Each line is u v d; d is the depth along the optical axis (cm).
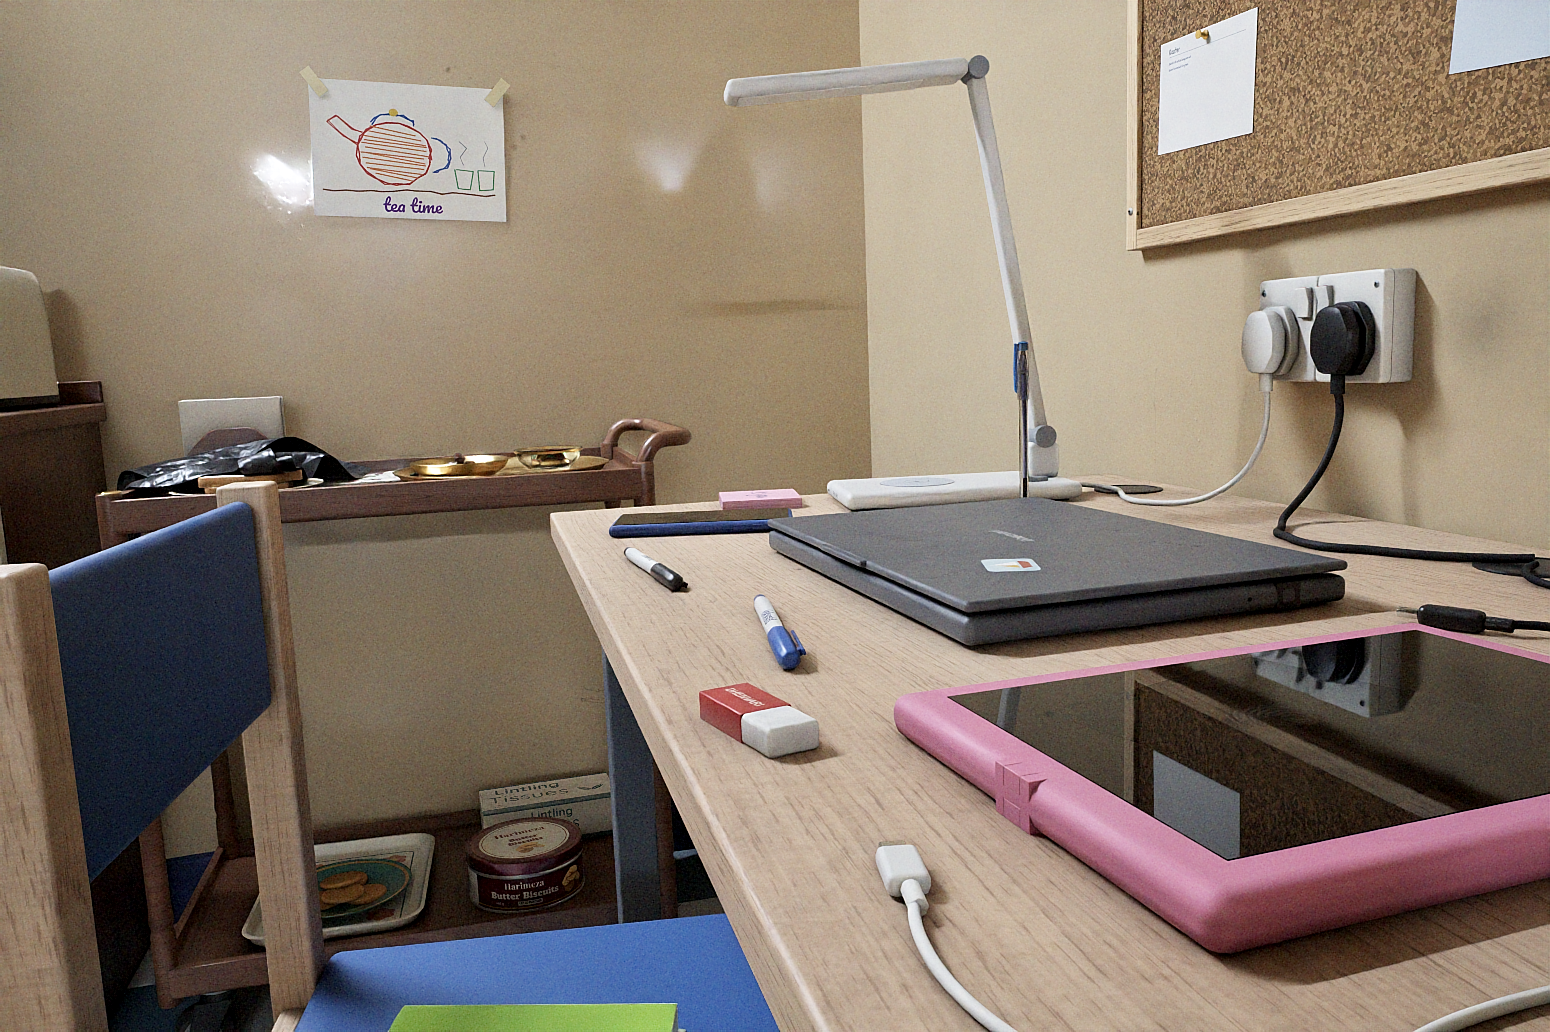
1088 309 135.8
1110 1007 26.2
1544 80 75.7
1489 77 79.7
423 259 190.8
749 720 44.1
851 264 209.2
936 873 33.2
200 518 72.8
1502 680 43.3
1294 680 44.3
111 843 57.1
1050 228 143.2
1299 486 103.0
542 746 206.3
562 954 89.0
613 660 64.1
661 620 66.3
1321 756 36.3
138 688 61.2
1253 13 102.3
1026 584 60.1
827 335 209.8
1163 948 28.6
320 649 194.6
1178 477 120.8
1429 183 84.6
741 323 205.5
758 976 31.8
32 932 49.9
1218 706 41.6
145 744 61.6
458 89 188.6
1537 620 58.7
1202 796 33.5
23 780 48.9
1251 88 103.3
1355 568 73.3
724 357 205.5
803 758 42.9
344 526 193.0
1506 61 78.2
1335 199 93.7
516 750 205.2
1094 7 129.8
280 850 85.4
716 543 92.5
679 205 200.1
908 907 30.3
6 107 173.2
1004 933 29.6
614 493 155.3
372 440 192.4
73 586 54.7
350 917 165.3
